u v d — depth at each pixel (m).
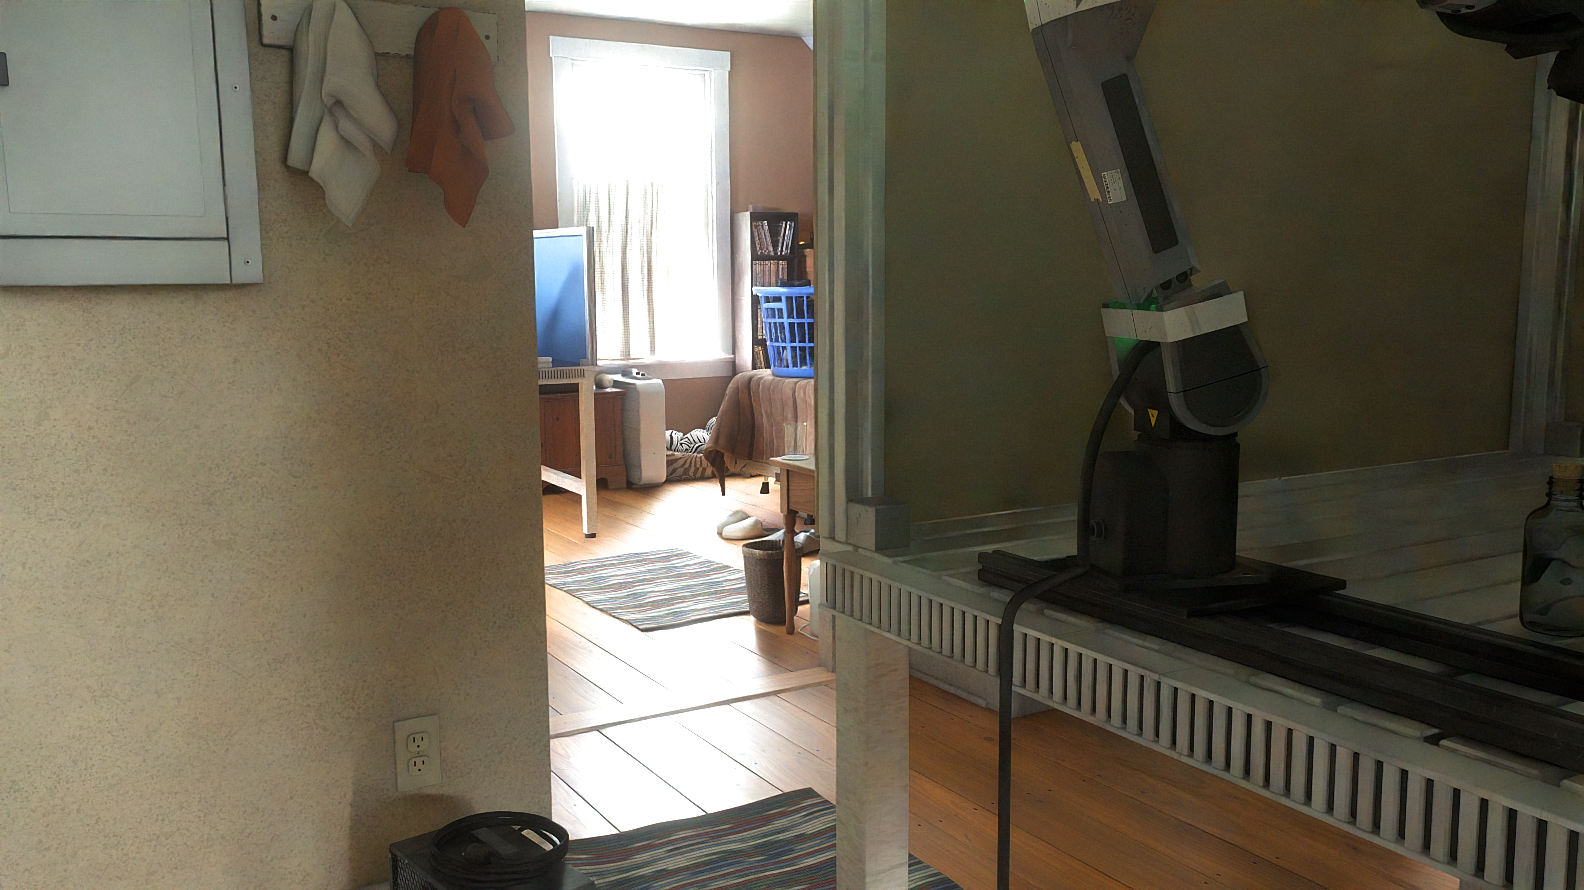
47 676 1.834
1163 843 2.575
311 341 1.959
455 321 2.065
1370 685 0.670
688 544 5.363
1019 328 1.183
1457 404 1.513
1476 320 1.512
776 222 7.451
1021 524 1.144
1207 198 1.280
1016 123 1.155
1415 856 0.603
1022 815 2.706
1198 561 0.814
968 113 1.128
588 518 5.484
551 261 5.767
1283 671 0.712
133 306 1.835
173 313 1.861
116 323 1.827
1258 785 0.679
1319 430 1.401
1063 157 1.186
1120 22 0.757
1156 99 1.233
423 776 2.116
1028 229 1.175
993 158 1.147
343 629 2.031
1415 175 1.430
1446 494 1.275
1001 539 1.078
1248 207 1.310
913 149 1.104
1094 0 0.745
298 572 1.987
